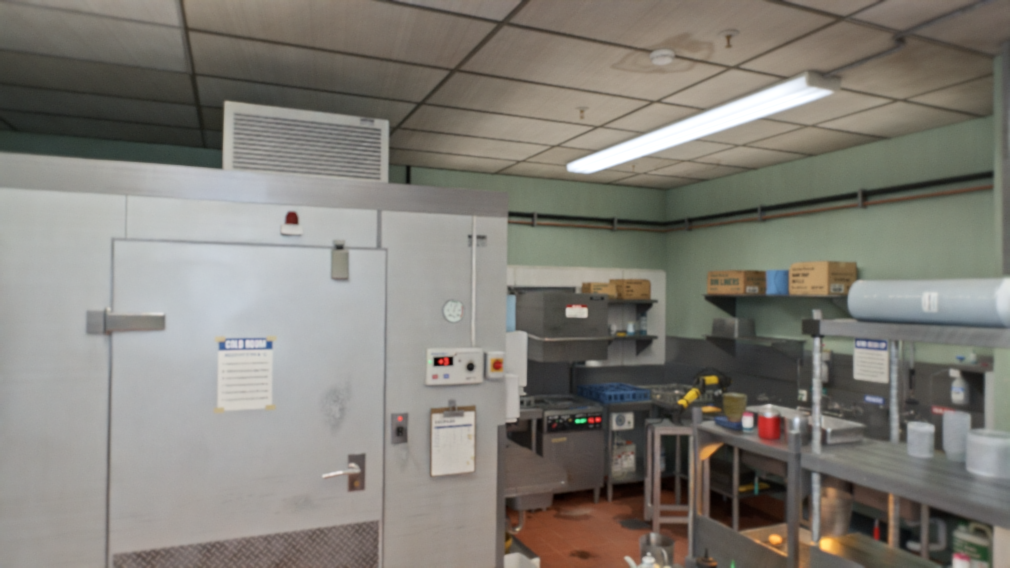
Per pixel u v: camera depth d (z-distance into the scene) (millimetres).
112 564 2443
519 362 3396
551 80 3301
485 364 3065
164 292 2521
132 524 2470
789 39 2733
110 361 2475
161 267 2518
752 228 5586
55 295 2407
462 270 3051
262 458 2659
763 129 4223
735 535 2111
